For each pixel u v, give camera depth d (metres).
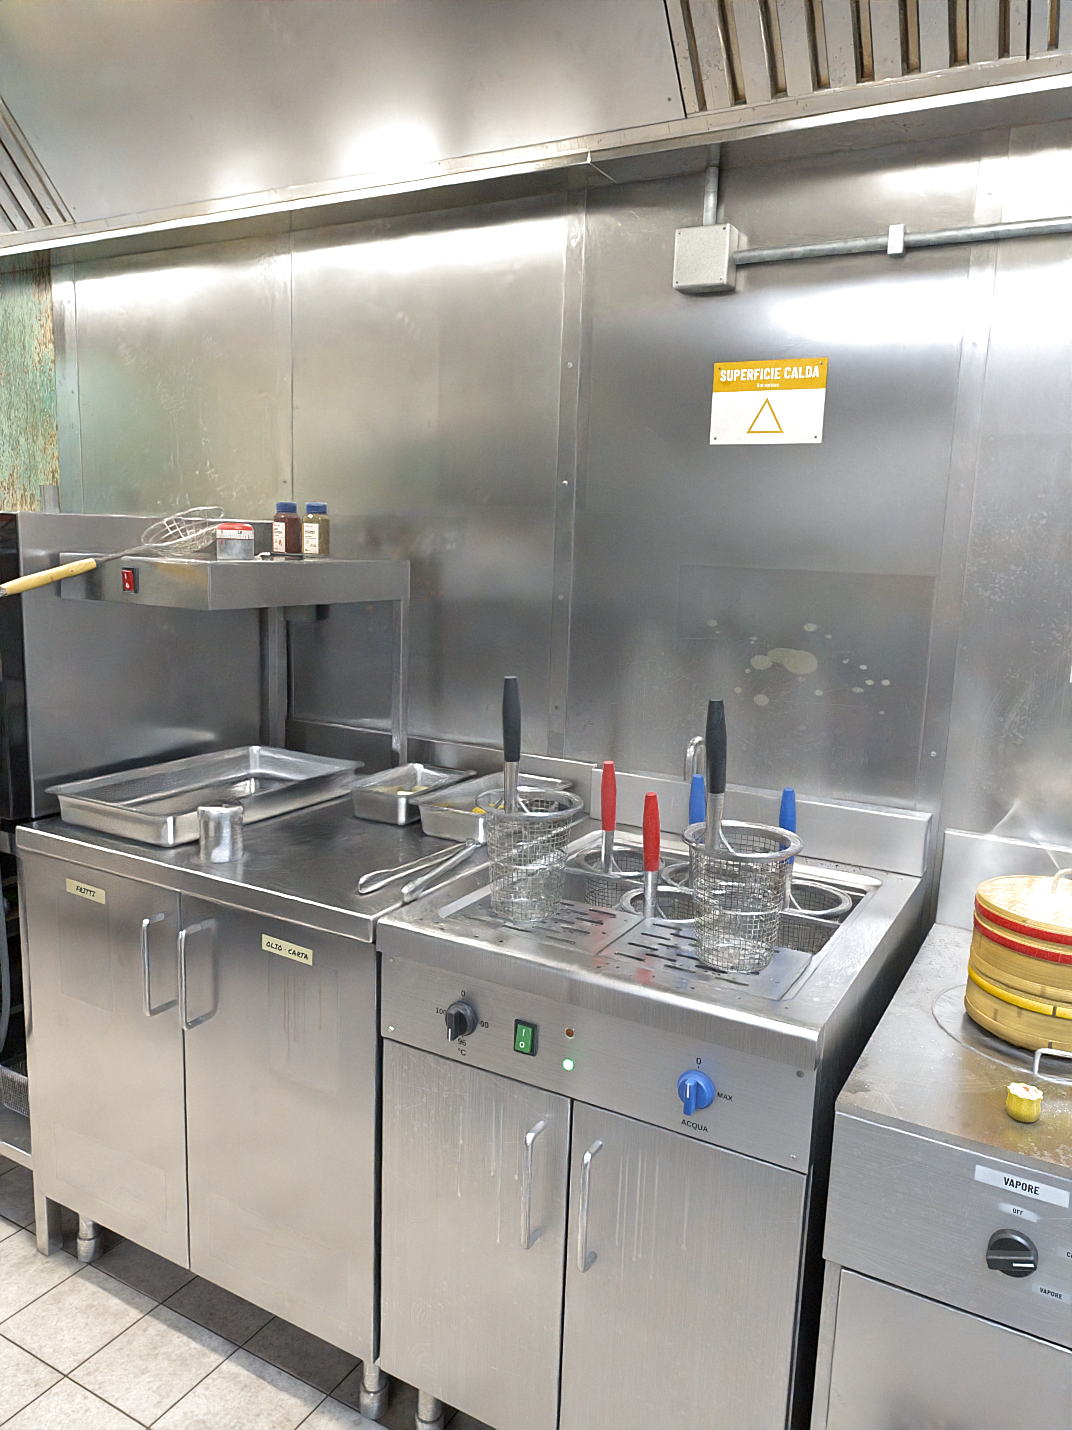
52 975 1.891
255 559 1.861
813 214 1.748
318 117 1.955
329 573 1.958
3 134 2.297
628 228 1.908
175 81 2.022
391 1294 1.578
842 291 1.741
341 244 2.224
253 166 2.095
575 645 2.076
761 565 1.870
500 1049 1.413
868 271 1.717
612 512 1.998
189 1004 1.717
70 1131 1.928
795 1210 1.234
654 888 1.535
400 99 1.863
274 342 2.349
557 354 2.011
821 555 1.815
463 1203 1.484
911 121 1.578
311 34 1.840
